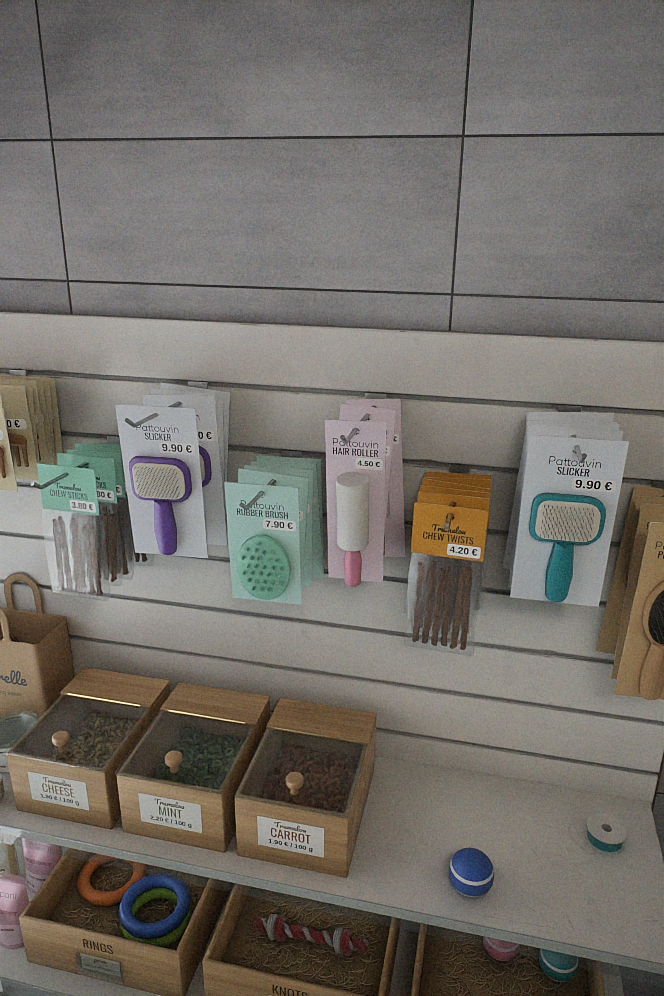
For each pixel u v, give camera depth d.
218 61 0.984
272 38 0.960
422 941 1.230
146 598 1.308
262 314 1.093
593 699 1.169
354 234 1.023
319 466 1.115
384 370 1.059
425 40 0.921
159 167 1.052
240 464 1.165
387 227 1.010
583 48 0.887
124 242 1.103
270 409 1.120
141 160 1.054
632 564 0.988
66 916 1.335
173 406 1.046
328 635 1.241
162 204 1.069
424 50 0.925
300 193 1.020
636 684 0.998
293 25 0.949
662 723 1.163
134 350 1.137
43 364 1.182
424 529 0.954
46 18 1.015
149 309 1.131
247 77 0.983
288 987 1.165
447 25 0.910
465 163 0.960
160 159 1.047
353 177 0.997
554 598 0.955
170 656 1.335
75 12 1.004
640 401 0.994
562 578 0.941
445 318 1.035
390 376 1.060
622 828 1.124
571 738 1.204
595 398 1.006
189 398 1.063
